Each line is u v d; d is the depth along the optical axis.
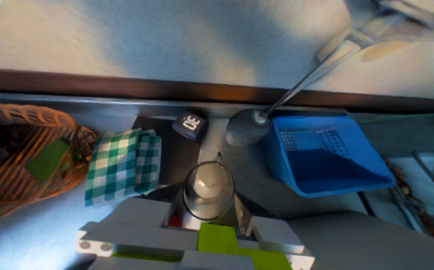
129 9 0.086
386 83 0.184
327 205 0.207
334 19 0.096
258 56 0.129
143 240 0.055
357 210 0.210
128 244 0.052
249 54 0.126
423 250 0.118
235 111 0.224
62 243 0.144
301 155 0.243
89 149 0.196
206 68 0.144
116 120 0.226
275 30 0.103
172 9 0.087
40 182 0.161
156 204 0.079
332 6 0.087
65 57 0.124
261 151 0.237
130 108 0.200
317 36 0.109
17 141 0.184
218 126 0.250
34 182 0.167
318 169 0.234
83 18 0.091
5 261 0.132
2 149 0.166
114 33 0.102
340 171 0.230
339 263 0.108
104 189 0.158
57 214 0.155
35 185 0.166
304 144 0.256
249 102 0.239
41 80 0.154
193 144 0.221
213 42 0.112
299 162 0.235
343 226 0.162
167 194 0.098
